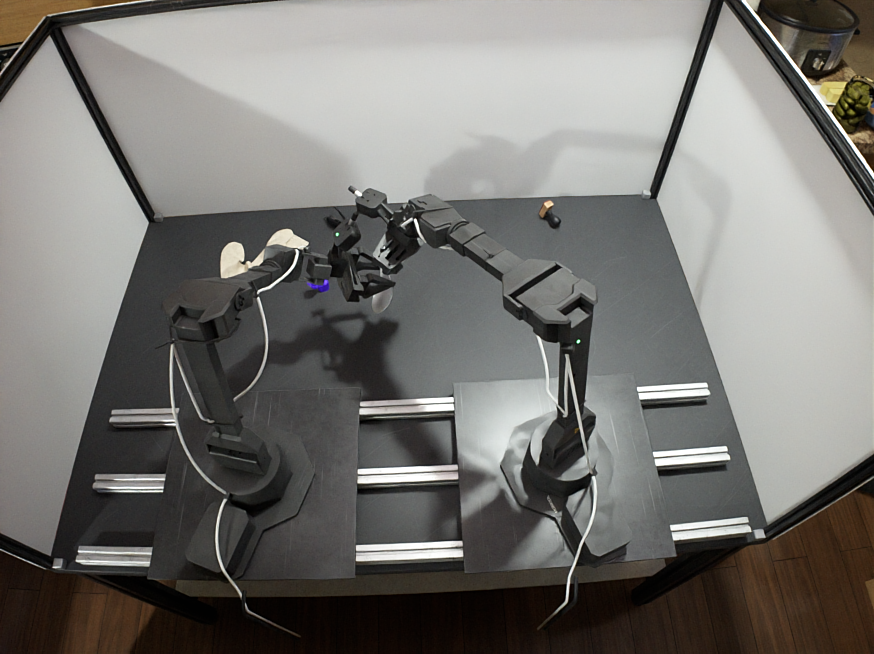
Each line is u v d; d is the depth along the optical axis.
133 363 1.278
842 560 1.756
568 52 1.219
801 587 1.715
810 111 0.849
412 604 1.725
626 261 1.436
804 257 0.921
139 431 1.182
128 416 1.174
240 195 1.504
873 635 1.613
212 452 0.970
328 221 1.510
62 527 1.060
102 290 1.292
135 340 1.315
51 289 1.097
